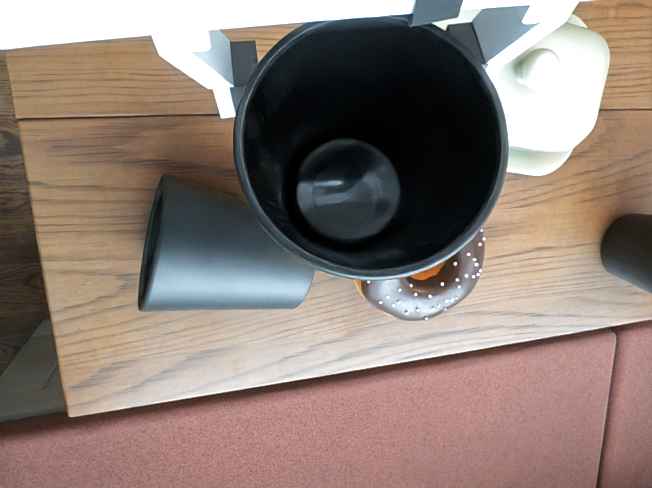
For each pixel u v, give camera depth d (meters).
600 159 0.388
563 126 0.300
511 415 0.832
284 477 0.729
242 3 0.101
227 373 0.338
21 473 0.615
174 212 0.236
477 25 0.149
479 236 0.327
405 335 0.373
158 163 0.294
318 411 0.720
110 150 0.285
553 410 0.858
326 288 0.345
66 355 0.304
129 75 0.279
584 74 0.295
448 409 0.789
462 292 0.330
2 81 0.893
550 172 0.360
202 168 0.302
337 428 0.736
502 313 0.395
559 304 0.410
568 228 0.395
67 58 0.268
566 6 0.126
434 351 0.384
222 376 0.338
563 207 0.388
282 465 0.723
